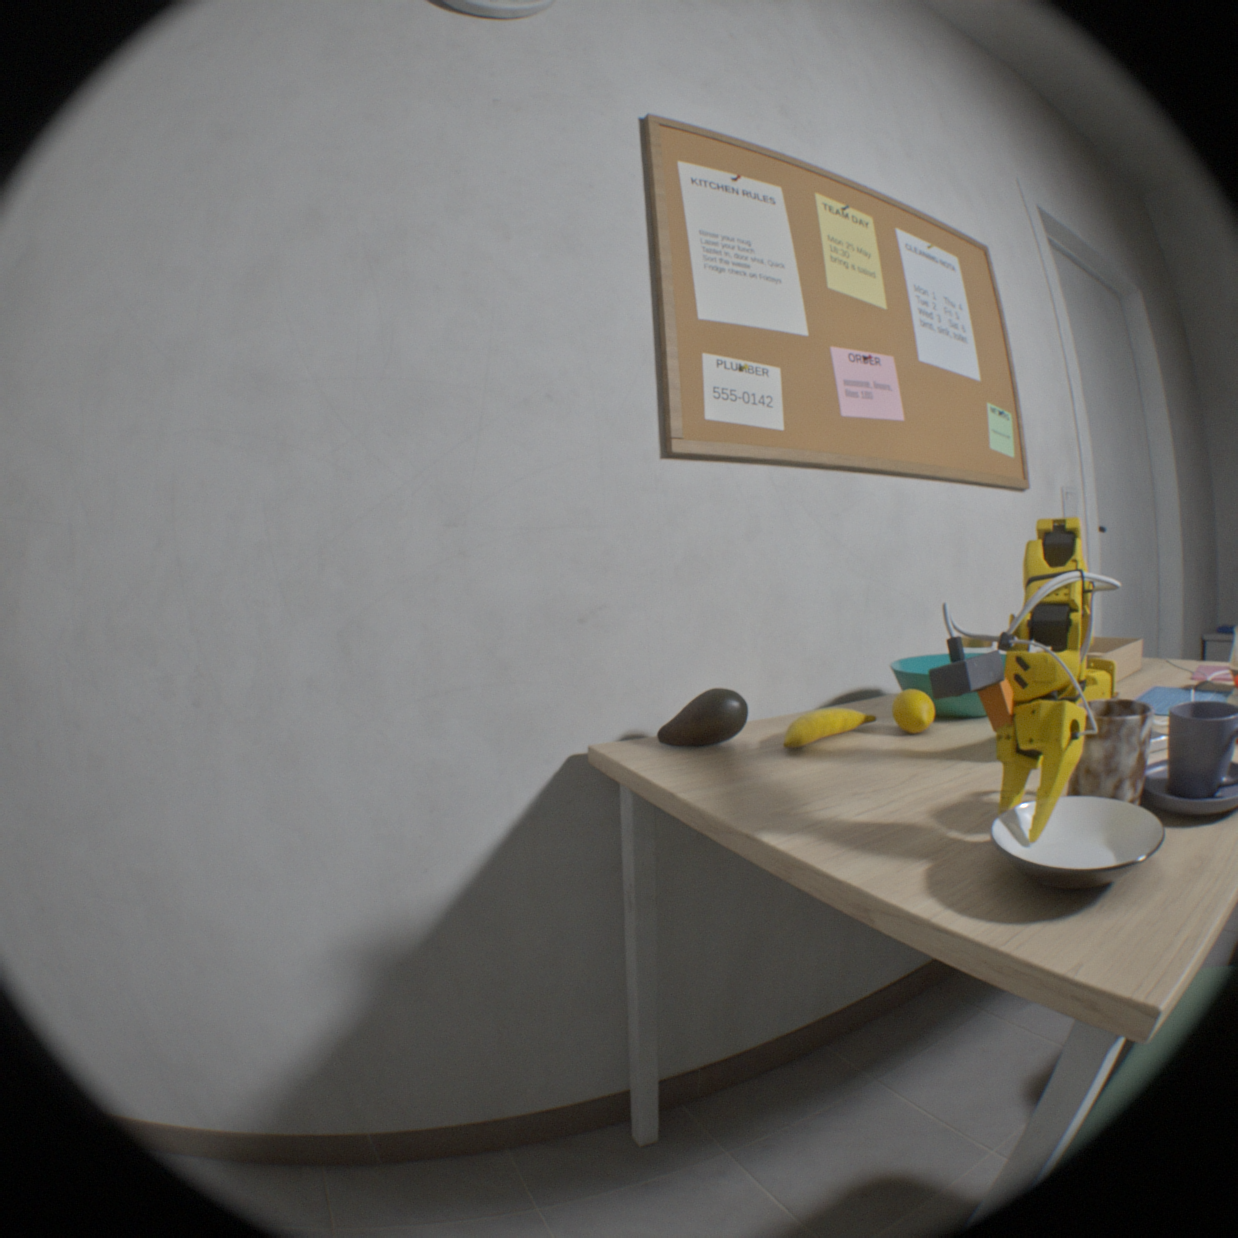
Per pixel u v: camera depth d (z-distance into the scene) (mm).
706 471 956
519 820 848
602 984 892
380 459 781
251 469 718
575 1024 874
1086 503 1410
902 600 1112
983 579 1214
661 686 927
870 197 1105
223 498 704
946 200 1234
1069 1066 229
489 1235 585
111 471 639
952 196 1247
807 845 481
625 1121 896
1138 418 1861
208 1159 596
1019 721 417
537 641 859
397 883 782
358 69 735
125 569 651
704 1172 743
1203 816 342
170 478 675
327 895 744
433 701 807
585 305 884
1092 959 236
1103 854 337
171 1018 629
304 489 745
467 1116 799
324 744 752
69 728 610
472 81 808
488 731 834
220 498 702
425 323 799
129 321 636
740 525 977
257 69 667
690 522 945
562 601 872
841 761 705
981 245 1249
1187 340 2101
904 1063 950
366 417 773
